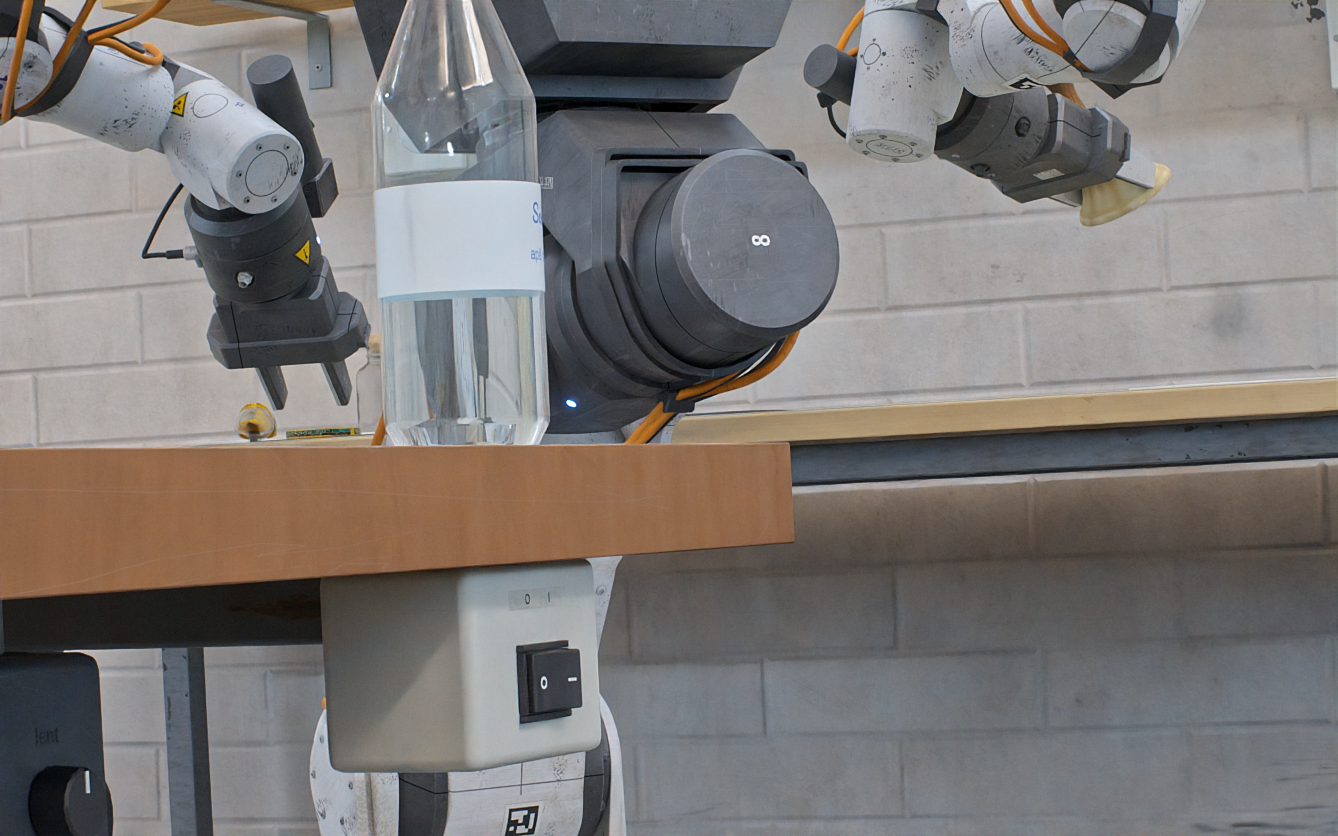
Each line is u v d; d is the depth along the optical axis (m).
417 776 2.271
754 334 2.010
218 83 2.522
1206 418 2.308
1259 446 2.323
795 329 2.024
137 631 1.372
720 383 2.121
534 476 1.192
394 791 2.270
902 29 2.557
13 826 1.024
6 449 0.912
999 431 2.414
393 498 1.101
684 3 2.112
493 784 2.289
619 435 2.301
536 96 2.129
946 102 2.566
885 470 2.433
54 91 2.347
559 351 2.115
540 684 1.207
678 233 1.998
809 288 2.032
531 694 1.204
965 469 2.409
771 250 2.025
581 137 2.076
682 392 2.122
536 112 2.183
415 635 1.184
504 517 1.170
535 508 1.191
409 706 1.184
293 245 2.543
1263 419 2.324
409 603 1.185
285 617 1.344
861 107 2.552
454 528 1.137
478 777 2.282
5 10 2.228
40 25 2.283
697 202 2.007
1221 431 2.334
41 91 2.304
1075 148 2.651
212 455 1.005
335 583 1.197
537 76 2.132
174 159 2.517
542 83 2.133
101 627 1.379
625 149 2.051
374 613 1.190
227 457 1.013
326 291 2.595
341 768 1.196
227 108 2.483
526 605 1.213
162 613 1.367
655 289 2.022
